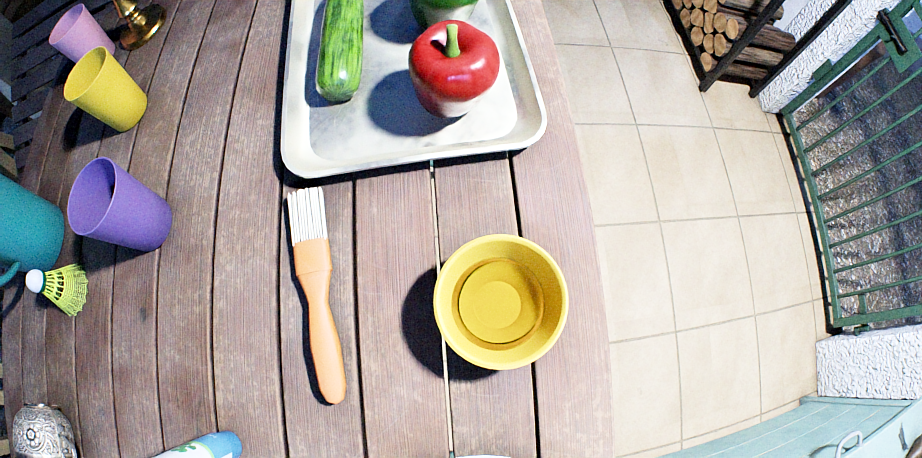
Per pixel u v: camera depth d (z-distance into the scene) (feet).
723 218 3.676
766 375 3.242
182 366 1.080
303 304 1.128
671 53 4.192
